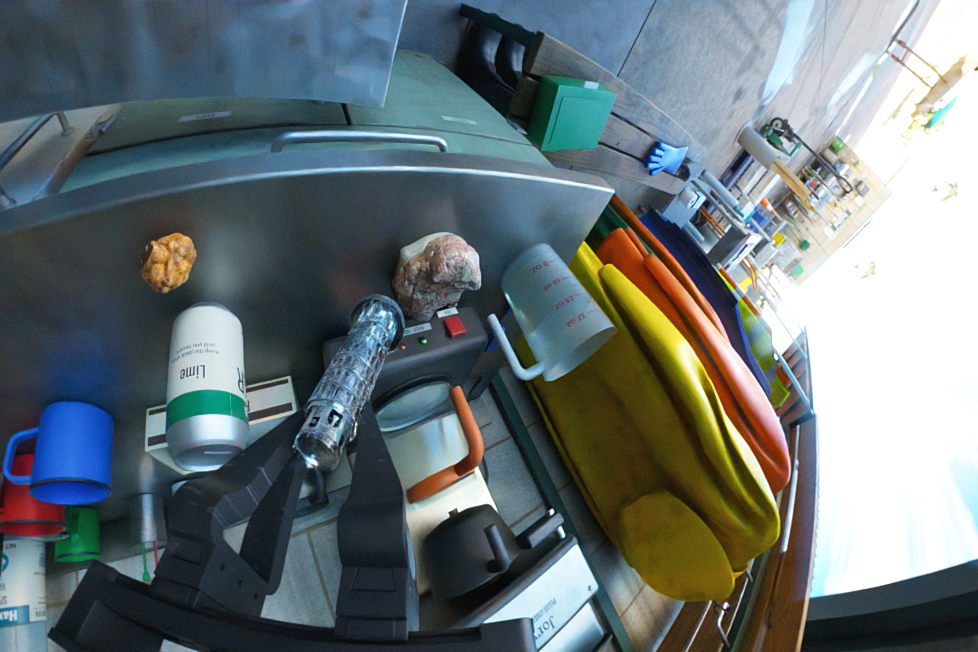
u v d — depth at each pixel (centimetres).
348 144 29.2
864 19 129.8
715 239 360.6
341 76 22.9
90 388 16.4
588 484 73.3
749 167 248.7
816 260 616.2
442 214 27.8
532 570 27.5
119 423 21.3
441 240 28.2
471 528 30.0
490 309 47.9
